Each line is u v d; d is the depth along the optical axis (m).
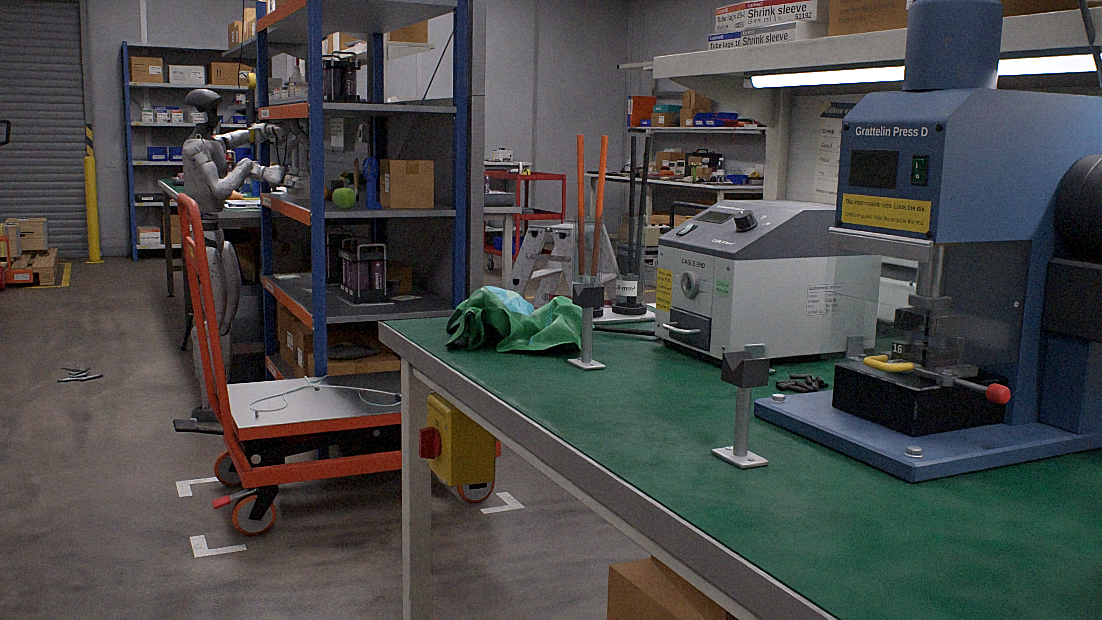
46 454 3.449
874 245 0.964
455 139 3.390
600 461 0.923
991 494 0.855
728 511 0.805
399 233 4.241
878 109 0.976
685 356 1.378
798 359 1.357
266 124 3.992
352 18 3.705
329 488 3.199
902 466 0.885
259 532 2.807
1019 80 1.388
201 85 8.497
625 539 2.849
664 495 0.838
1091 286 0.932
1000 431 0.978
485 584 2.541
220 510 2.987
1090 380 0.962
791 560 0.712
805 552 0.726
